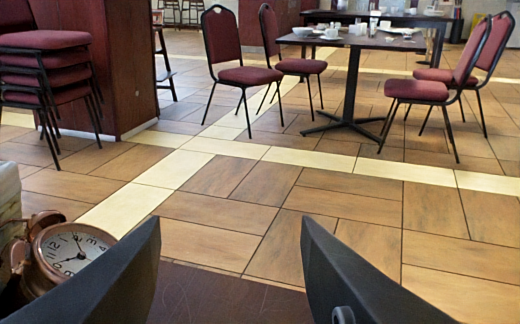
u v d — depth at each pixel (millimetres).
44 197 2369
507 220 2220
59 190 2451
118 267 94
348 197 2431
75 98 2721
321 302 106
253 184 2568
